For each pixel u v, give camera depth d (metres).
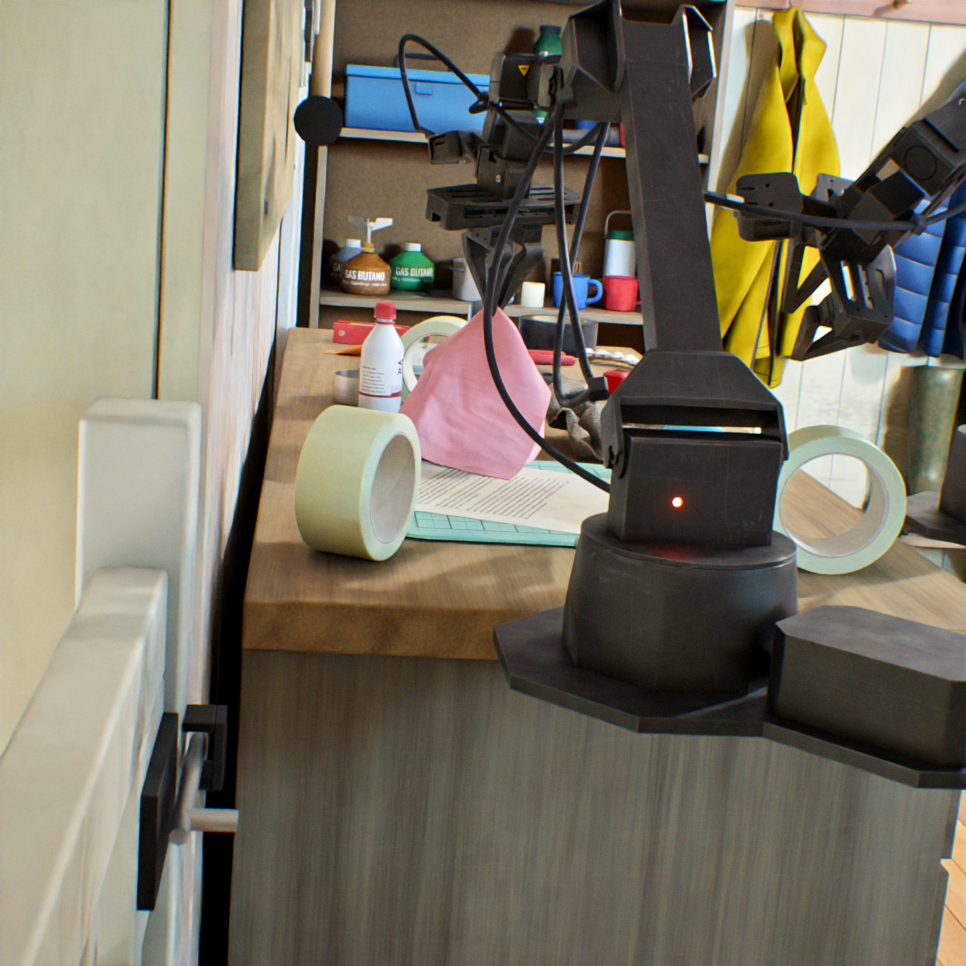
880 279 3.897
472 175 3.728
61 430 0.902
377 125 3.401
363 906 1.065
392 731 1.039
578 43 1.009
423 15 3.639
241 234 1.024
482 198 1.368
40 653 0.930
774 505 0.887
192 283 0.891
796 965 1.104
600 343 3.843
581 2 3.603
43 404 0.898
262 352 1.820
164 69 0.865
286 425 1.580
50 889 0.484
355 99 3.385
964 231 3.747
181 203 0.881
